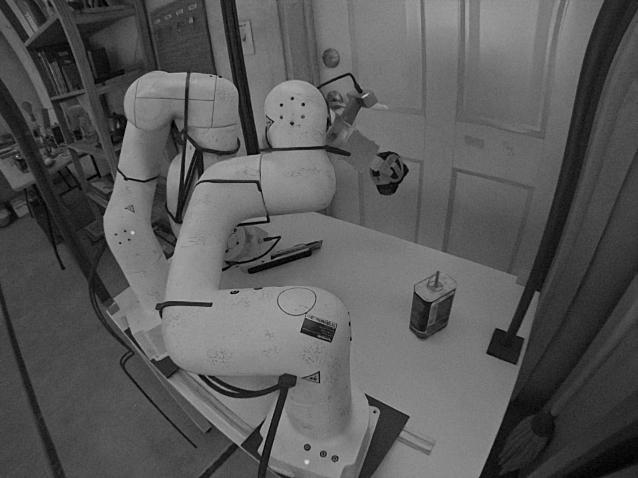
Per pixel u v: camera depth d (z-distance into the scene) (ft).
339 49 3.082
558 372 2.967
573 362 2.788
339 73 3.244
